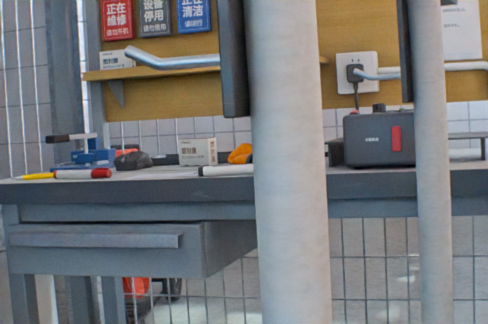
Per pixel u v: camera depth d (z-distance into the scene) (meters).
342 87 1.649
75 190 1.395
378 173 1.211
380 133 1.251
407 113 1.236
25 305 1.504
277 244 0.252
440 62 0.543
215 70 1.700
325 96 1.698
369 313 3.223
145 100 1.843
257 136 0.254
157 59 0.269
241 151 1.567
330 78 1.691
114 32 1.831
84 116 1.954
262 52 0.249
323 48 1.691
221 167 1.331
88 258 1.424
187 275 1.359
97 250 1.416
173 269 1.367
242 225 1.551
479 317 3.016
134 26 1.838
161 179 1.336
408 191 1.197
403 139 1.239
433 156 0.545
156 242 1.336
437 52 0.542
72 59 1.955
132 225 1.390
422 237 0.556
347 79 1.621
